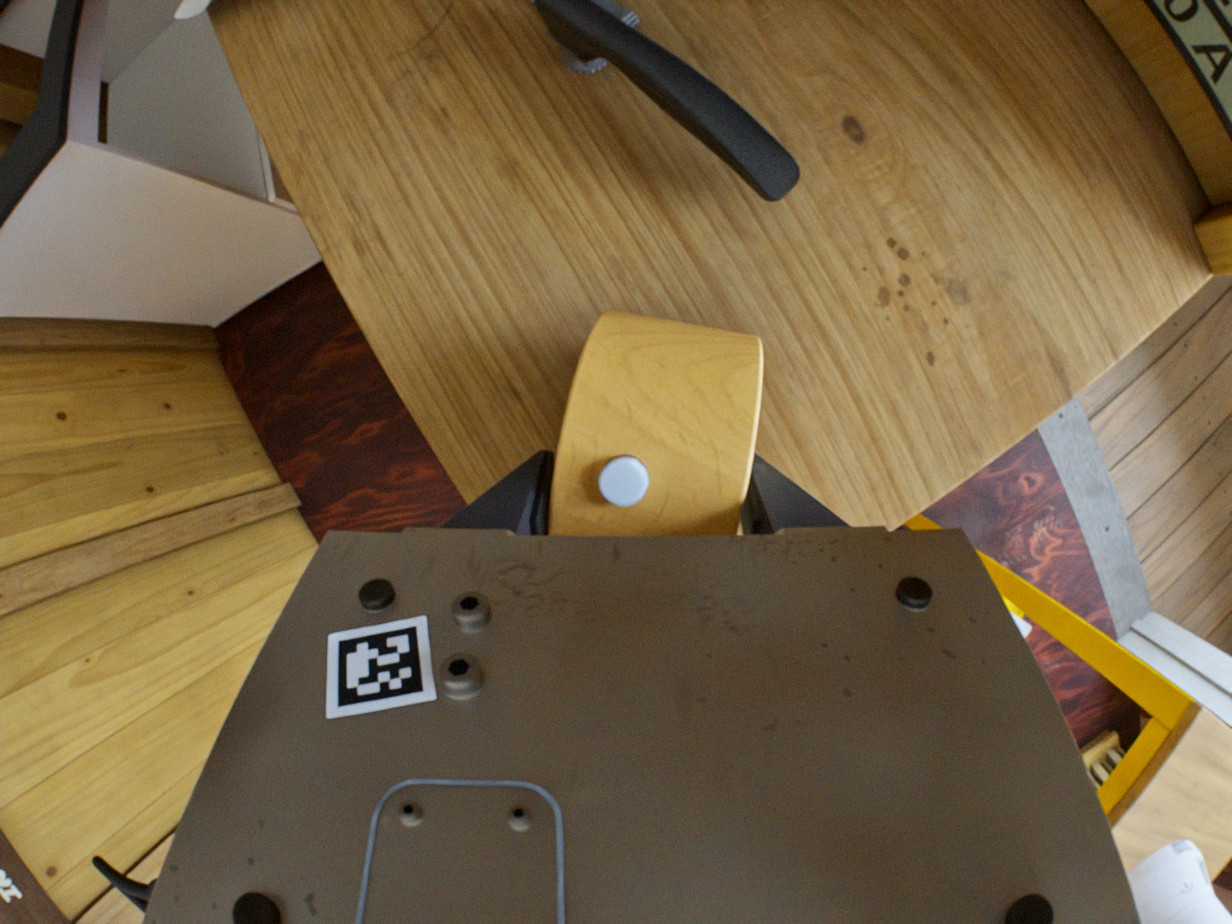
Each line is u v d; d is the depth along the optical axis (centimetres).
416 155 22.7
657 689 7.4
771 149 17.7
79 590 62.2
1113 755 101.5
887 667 7.5
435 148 22.6
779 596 8.8
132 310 86.2
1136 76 17.8
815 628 8.2
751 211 21.6
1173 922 22.4
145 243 69.0
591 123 21.8
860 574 9.1
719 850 5.5
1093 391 101.5
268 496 115.0
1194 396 97.4
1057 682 110.7
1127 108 18.3
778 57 20.5
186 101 79.1
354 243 23.5
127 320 96.0
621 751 6.7
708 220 21.9
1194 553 102.0
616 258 22.5
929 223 20.8
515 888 5.1
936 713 6.7
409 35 21.9
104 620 64.4
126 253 68.0
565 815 5.9
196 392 109.8
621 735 6.8
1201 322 94.5
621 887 5.2
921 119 20.2
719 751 6.6
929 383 21.7
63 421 71.2
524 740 6.8
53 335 72.4
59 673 52.1
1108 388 100.9
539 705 7.2
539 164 22.2
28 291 57.5
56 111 35.2
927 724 6.6
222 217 75.6
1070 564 107.0
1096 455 102.8
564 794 6.2
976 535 108.9
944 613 8.2
